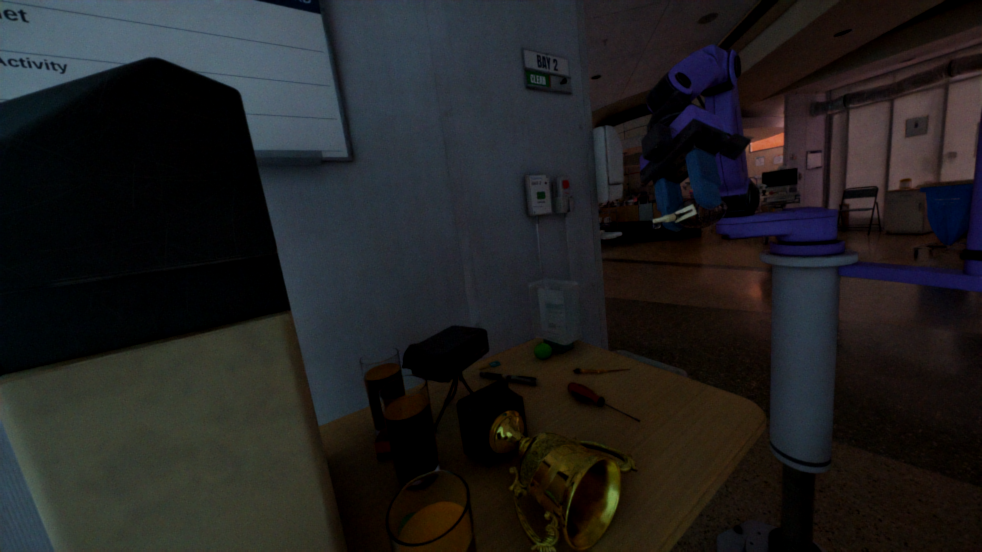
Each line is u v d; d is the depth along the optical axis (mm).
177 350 196
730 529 1046
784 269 729
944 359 1880
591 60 4982
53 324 178
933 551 959
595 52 4733
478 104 908
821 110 6149
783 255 722
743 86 5416
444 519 266
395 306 813
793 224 703
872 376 1805
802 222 692
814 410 738
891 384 1719
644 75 5859
